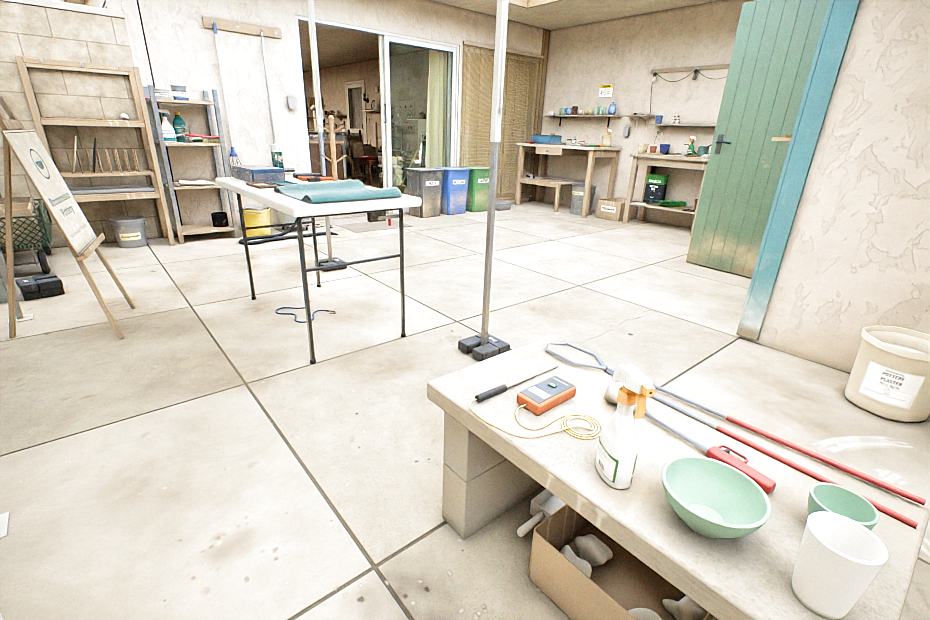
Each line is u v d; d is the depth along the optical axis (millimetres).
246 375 1993
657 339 2493
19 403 1743
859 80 1954
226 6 4068
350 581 1110
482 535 1244
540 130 7068
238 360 2116
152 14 3767
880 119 1930
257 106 4467
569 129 6687
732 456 868
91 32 3570
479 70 5990
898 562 684
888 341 1965
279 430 1649
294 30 4473
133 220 3836
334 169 2442
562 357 1247
